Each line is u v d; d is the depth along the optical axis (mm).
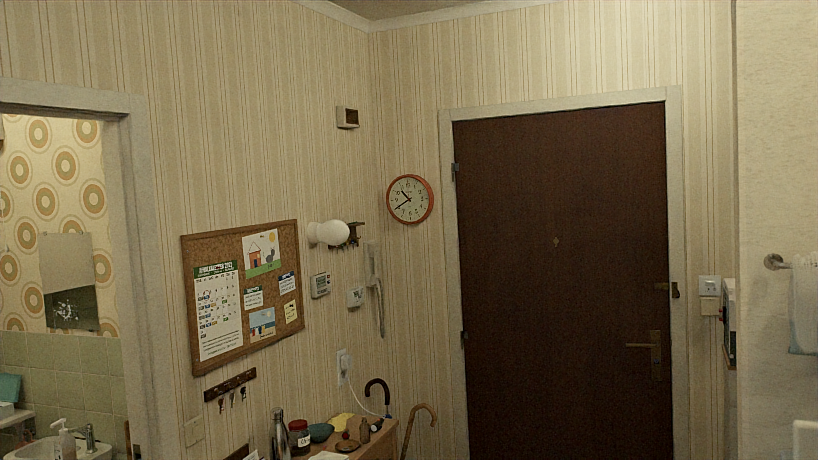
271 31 2332
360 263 2955
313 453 2302
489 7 2806
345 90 2855
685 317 2612
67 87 1524
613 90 2648
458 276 3003
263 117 2275
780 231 1197
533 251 2853
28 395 2572
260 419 2220
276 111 2351
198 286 1929
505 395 2975
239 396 2116
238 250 2112
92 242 2347
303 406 2478
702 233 2565
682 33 2522
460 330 3021
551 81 2746
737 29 1192
